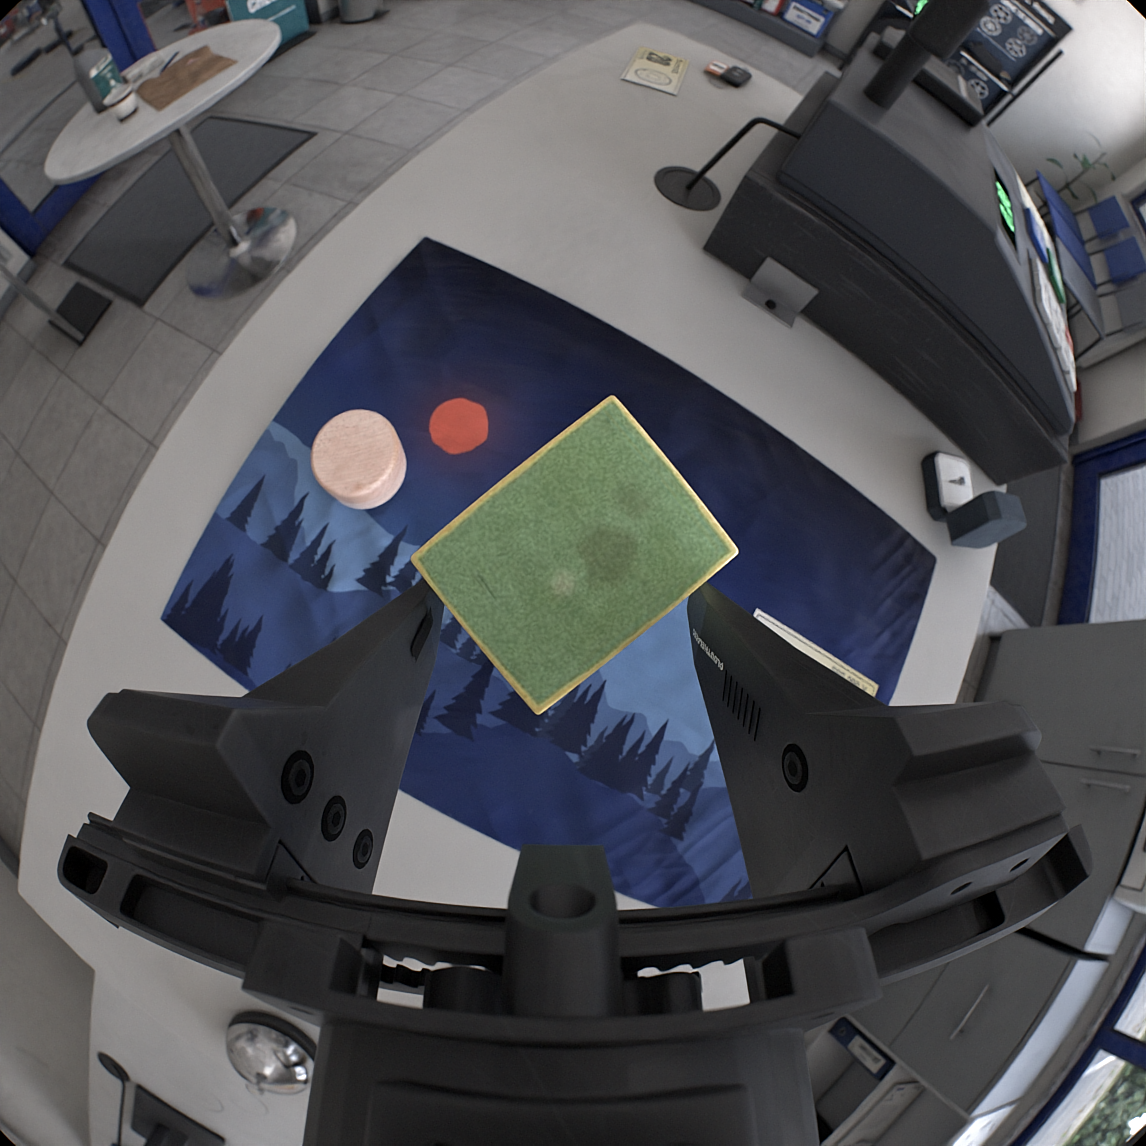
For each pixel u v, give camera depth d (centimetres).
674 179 39.2
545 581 10.4
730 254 36.8
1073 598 150.0
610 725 32.4
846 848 5.9
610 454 10.3
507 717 31.5
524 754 31.4
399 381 32.9
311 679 7.9
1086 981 53.2
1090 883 63.2
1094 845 68.3
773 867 8.0
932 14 10.3
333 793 7.4
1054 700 105.0
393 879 29.1
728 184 40.4
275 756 5.9
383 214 34.5
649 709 32.9
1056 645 112.7
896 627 36.6
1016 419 32.2
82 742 26.0
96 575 27.8
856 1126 73.7
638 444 10.3
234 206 124.3
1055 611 156.9
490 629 10.4
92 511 107.4
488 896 29.9
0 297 95.5
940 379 35.0
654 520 10.4
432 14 151.5
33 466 103.7
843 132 22.0
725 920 5.6
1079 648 102.8
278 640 29.8
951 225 23.3
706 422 36.0
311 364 32.3
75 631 26.9
